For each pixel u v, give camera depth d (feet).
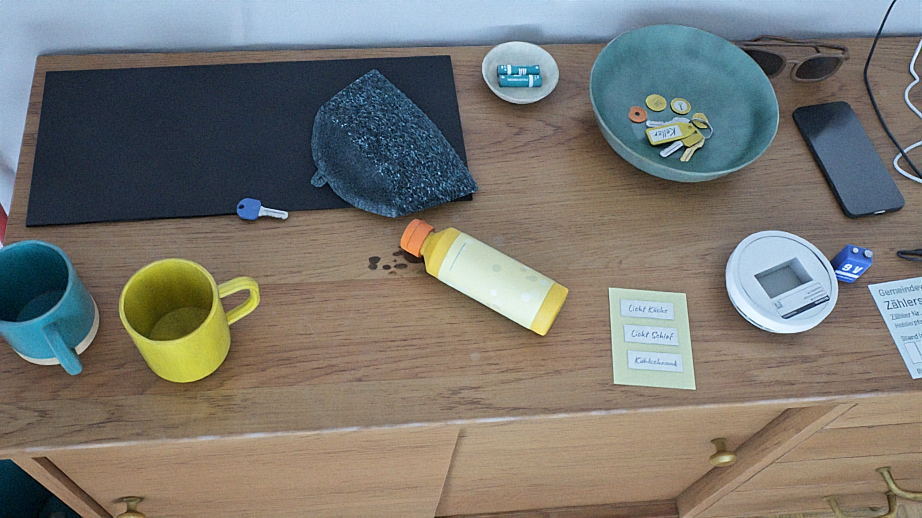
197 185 3.026
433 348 2.796
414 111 3.193
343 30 3.385
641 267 2.995
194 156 3.085
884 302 2.984
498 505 4.405
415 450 3.190
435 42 3.488
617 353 2.826
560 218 3.073
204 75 3.268
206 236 2.945
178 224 2.961
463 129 3.240
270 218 2.996
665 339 2.858
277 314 2.820
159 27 3.286
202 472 3.196
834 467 3.866
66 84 3.206
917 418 3.286
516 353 2.806
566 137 3.253
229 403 2.662
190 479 3.261
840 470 3.927
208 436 2.609
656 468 4.029
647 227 3.078
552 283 2.758
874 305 2.980
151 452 2.940
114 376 2.681
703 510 4.465
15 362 2.683
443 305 2.874
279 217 2.972
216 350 2.612
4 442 2.560
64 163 3.035
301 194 3.035
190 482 3.296
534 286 2.733
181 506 3.592
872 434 3.431
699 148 3.242
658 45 3.337
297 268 2.907
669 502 4.638
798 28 3.605
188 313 2.780
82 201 2.964
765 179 3.216
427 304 2.872
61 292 2.788
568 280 2.951
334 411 2.671
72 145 3.075
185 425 2.620
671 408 2.751
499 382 2.753
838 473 3.976
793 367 2.845
